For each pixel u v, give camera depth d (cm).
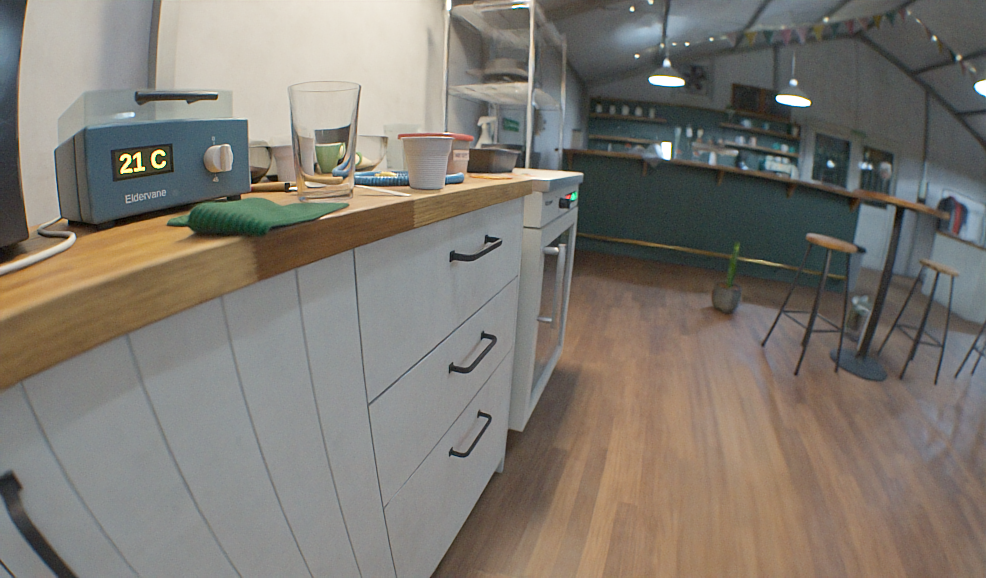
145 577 18.7
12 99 16.6
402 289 50.0
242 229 25.1
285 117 103.6
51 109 44.2
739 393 159.3
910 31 238.0
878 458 100.2
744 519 92.4
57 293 13.8
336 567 42.9
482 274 75.4
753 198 330.6
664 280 326.6
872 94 361.4
